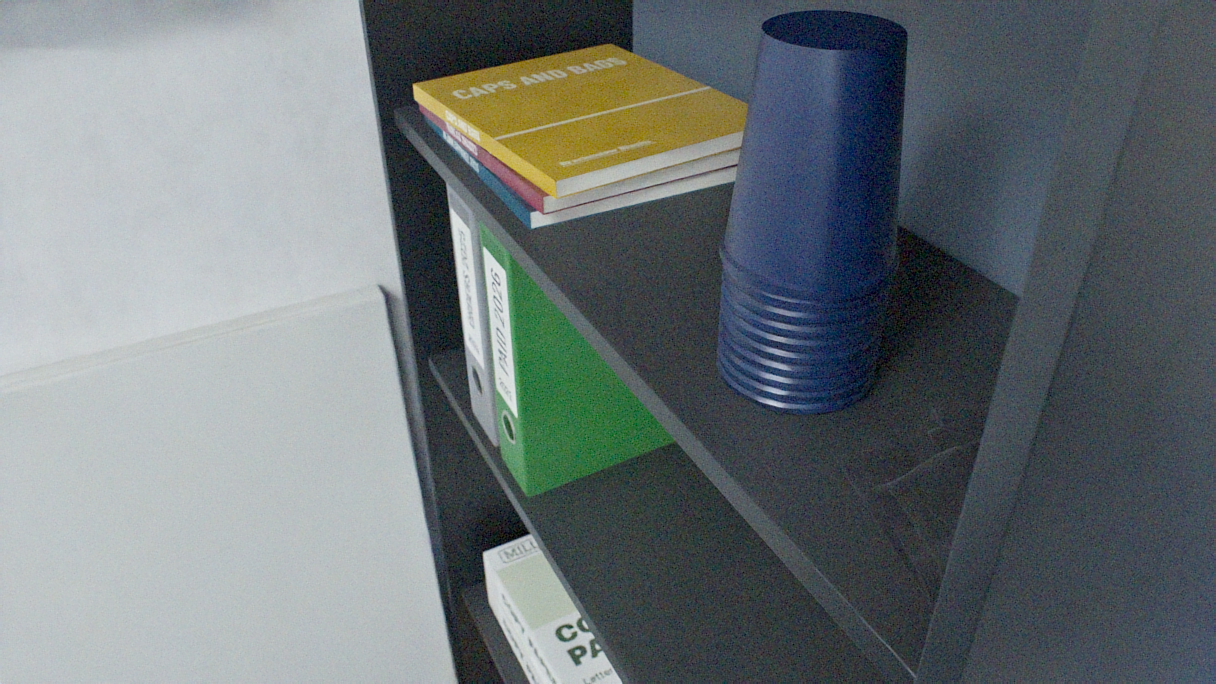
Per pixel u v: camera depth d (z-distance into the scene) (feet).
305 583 4.049
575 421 2.930
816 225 1.529
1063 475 0.959
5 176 2.971
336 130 3.384
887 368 1.853
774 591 2.661
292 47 3.174
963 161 2.126
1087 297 0.813
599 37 3.311
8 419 3.214
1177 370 0.960
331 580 4.103
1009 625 1.086
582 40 3.288
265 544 3.879
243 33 3.082
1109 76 0.726
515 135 2.492
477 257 2.798
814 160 1.481
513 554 4.107
